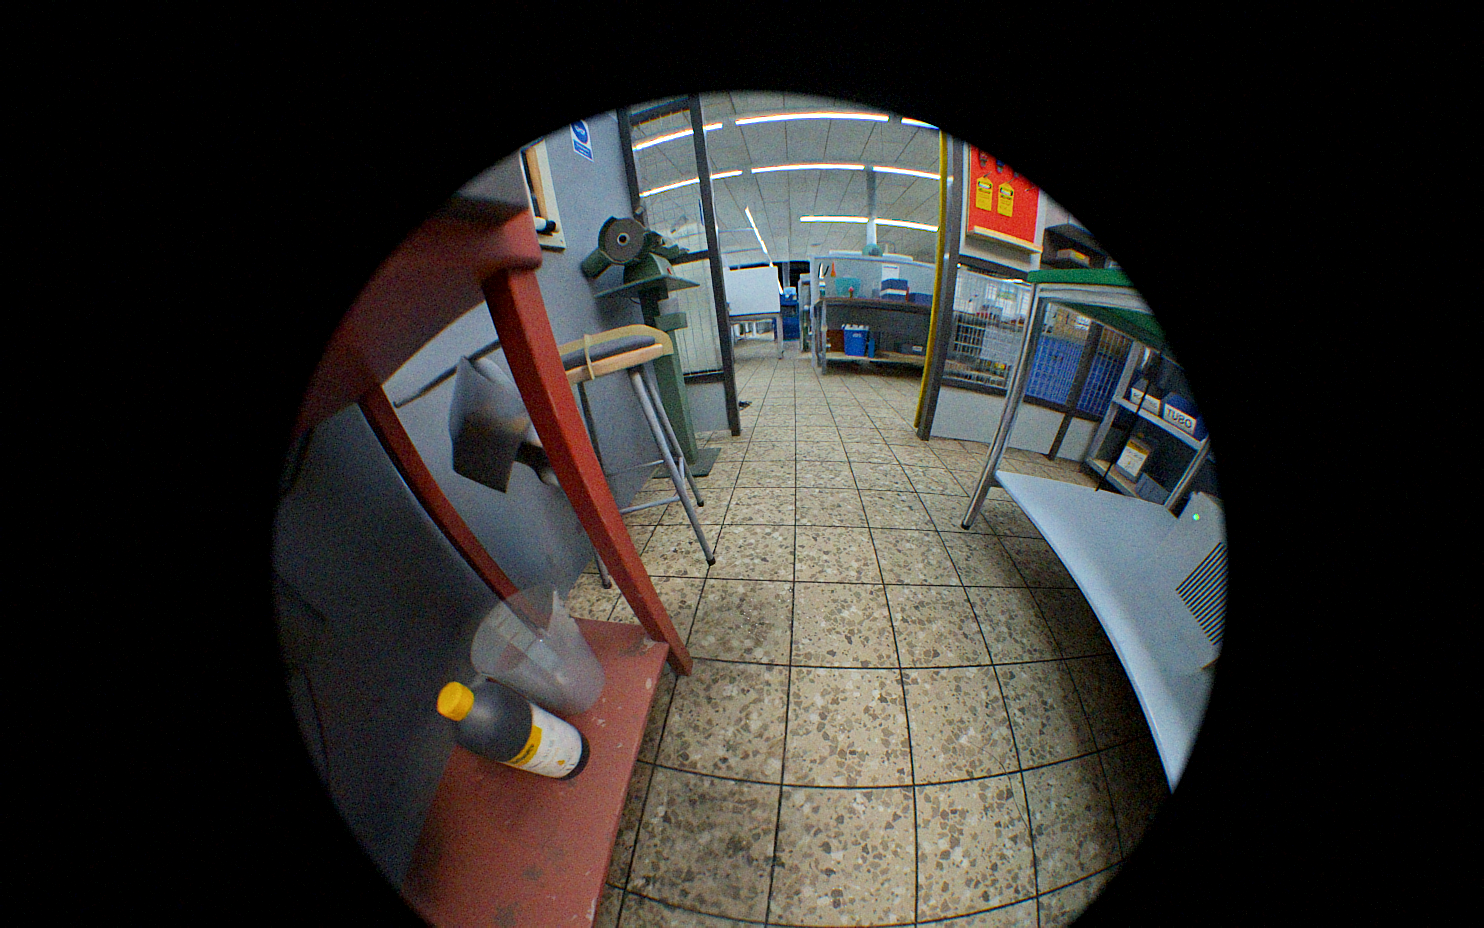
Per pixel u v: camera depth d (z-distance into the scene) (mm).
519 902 202
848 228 5245
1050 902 188
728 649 666
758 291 3296
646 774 478
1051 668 502
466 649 478
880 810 397
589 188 488
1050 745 389
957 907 246
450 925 143
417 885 168
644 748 515
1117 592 368
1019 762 389
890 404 1949
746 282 3210
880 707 532
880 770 447
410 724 320
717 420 1557
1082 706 417
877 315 2754
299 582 157
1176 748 150
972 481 1103
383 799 221
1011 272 686
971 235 619
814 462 1278
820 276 2511
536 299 161
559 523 784
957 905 248
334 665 202
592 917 207
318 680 171
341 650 217
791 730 524
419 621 372
